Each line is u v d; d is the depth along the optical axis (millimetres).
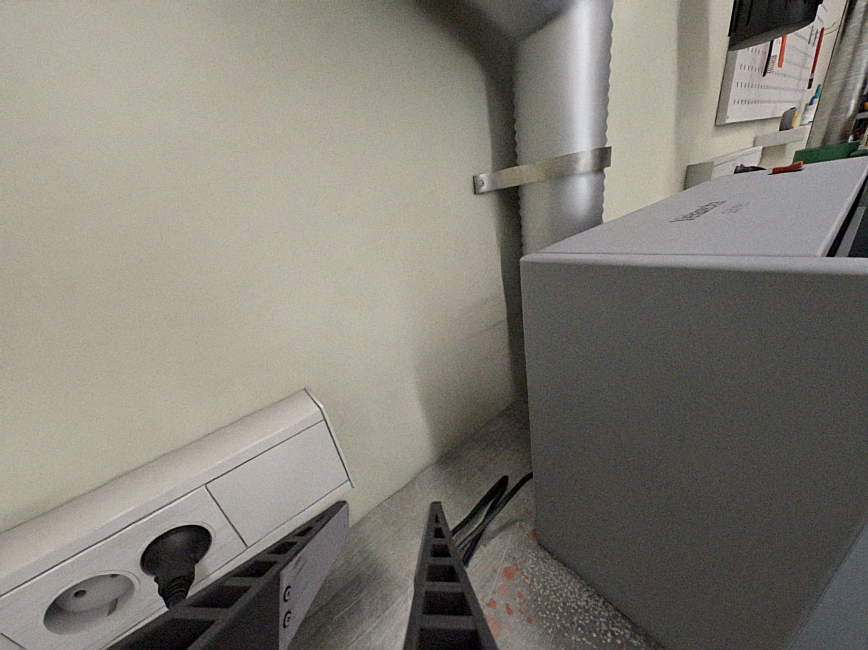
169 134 208
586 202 342
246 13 218
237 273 250
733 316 128
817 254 115
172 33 199
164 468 231
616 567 243
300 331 291
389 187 312
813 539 136
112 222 202
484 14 290
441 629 61
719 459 153
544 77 303
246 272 253
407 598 299
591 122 313
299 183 262
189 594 234
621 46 495
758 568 159
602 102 310
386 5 271
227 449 237
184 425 252
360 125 281
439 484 410
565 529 275
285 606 83
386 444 386
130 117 196
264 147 242
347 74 265
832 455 121
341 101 267
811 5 483
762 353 125
